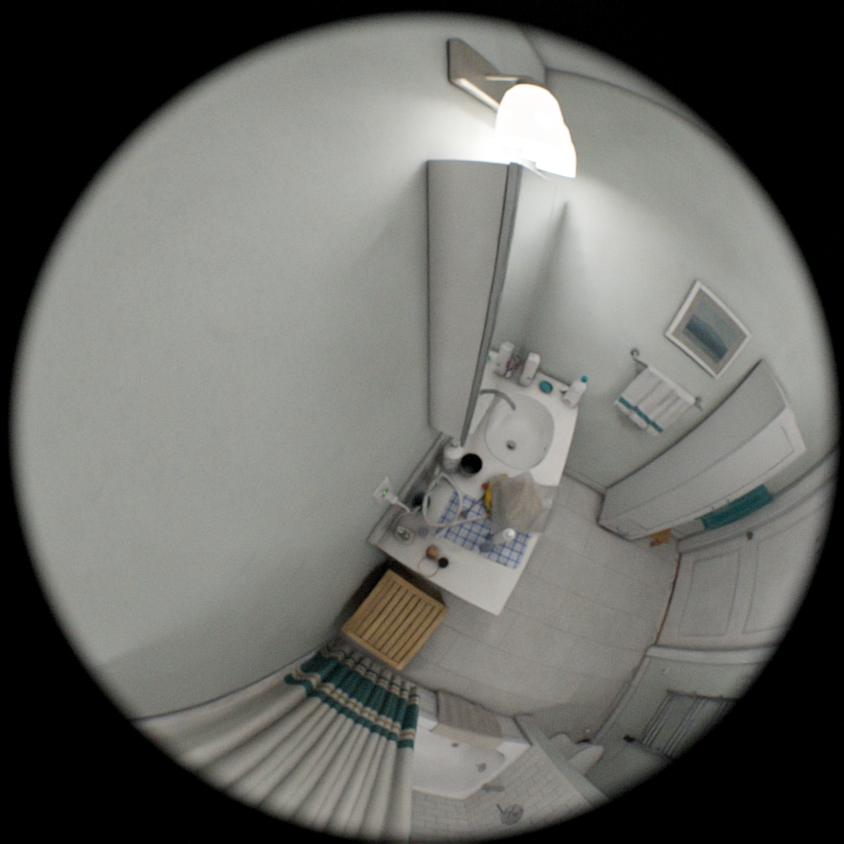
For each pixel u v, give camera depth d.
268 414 0.224
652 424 0.926
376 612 0.887
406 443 0.660
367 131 0.106
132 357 0.073
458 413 0.622
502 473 0.971
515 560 0.779
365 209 0.183
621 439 1.229
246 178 0.073
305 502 0.354
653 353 0.757
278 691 0.397
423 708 0.744
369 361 0.345
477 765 0.394
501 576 0.752
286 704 0.336
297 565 0.405
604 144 0.235
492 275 0.298
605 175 0.348
